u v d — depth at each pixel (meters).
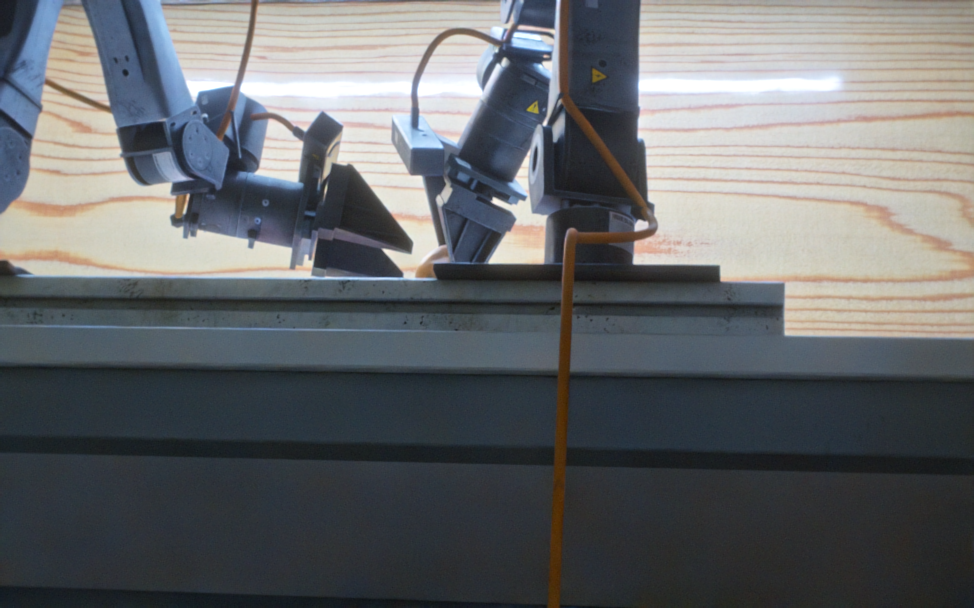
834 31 2.344
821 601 1.988
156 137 1.635
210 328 1.243
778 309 1.211
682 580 1.914
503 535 1.738
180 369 1.248
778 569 1.824
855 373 1.172
